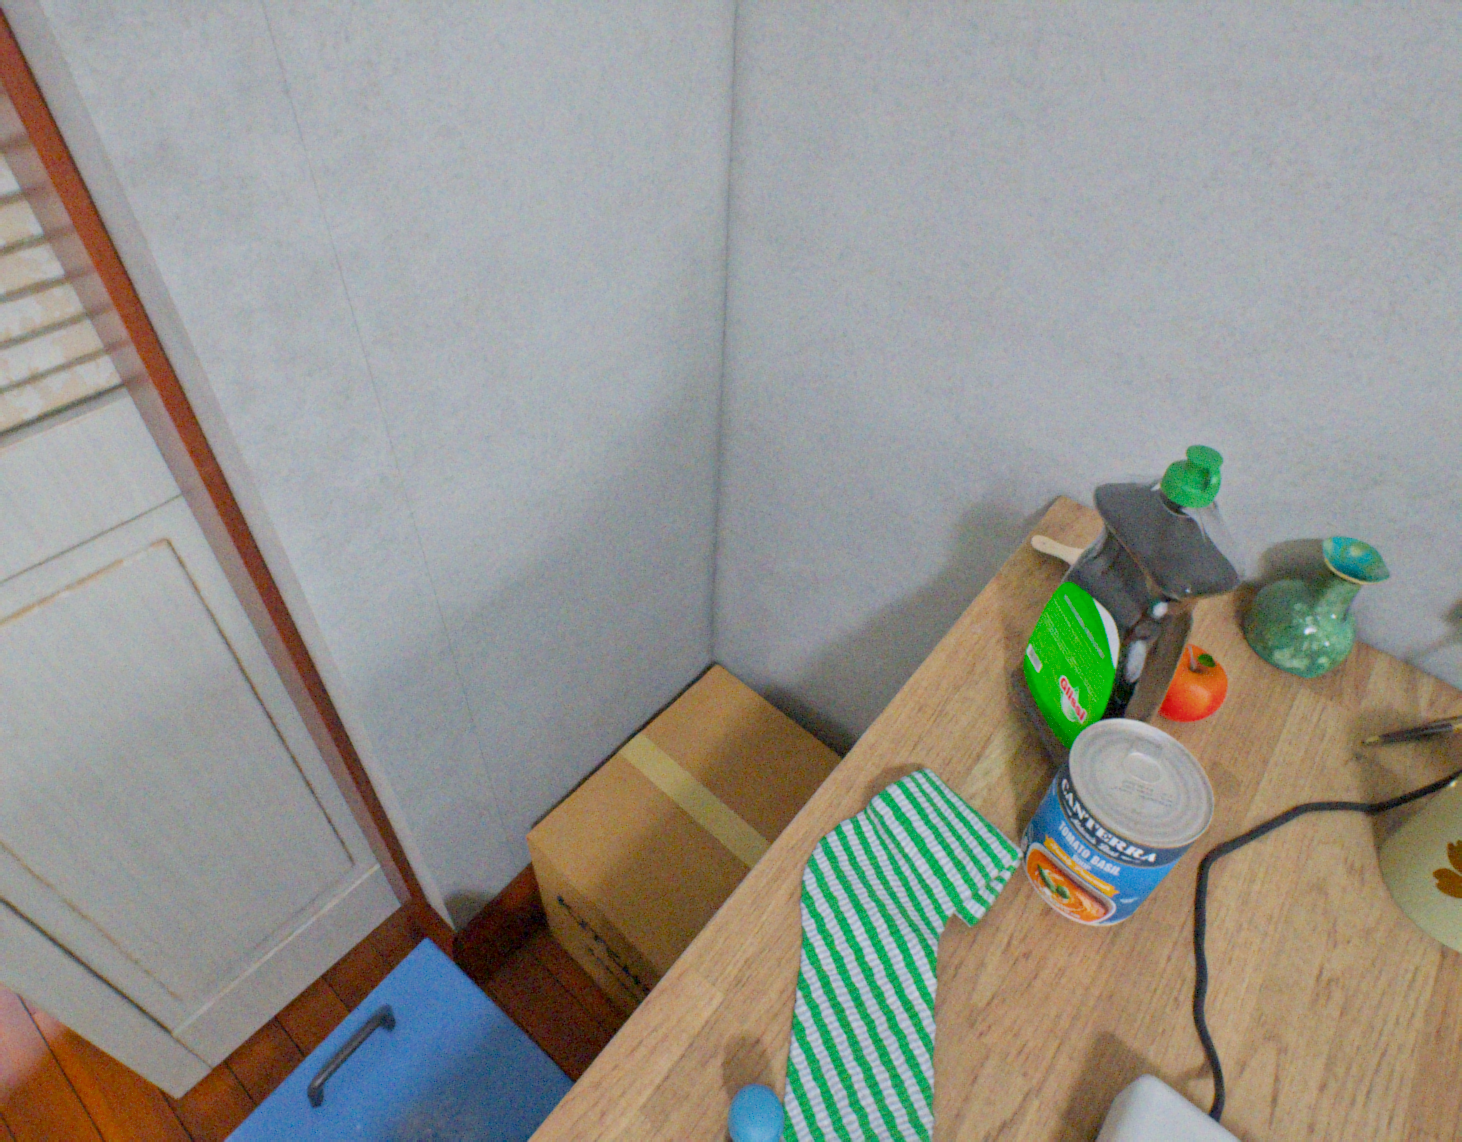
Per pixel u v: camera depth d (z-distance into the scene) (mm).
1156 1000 560
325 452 726
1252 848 636
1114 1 654
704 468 1237
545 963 1444
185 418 691
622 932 1145
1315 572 779
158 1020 1176
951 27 739
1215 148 661
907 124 809
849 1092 512
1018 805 653
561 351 894
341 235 649
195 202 561
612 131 811
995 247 816
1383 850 633
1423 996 568
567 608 1127
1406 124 583
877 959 563
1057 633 643
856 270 931
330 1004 1388
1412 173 594
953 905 580
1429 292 622
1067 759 559
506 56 688
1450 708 731
